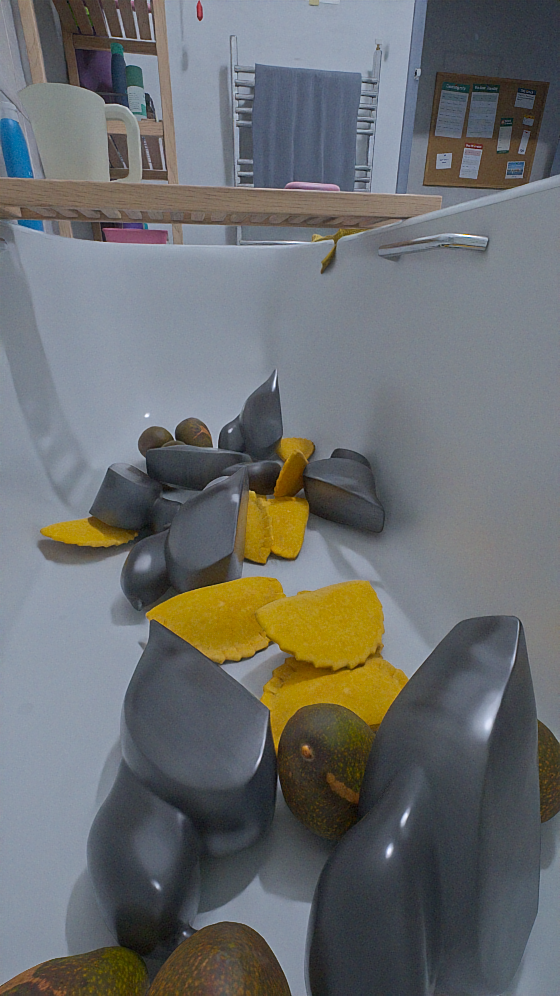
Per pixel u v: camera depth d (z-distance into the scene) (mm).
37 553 561
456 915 200
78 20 1317
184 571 475
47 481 664
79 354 931
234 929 206
